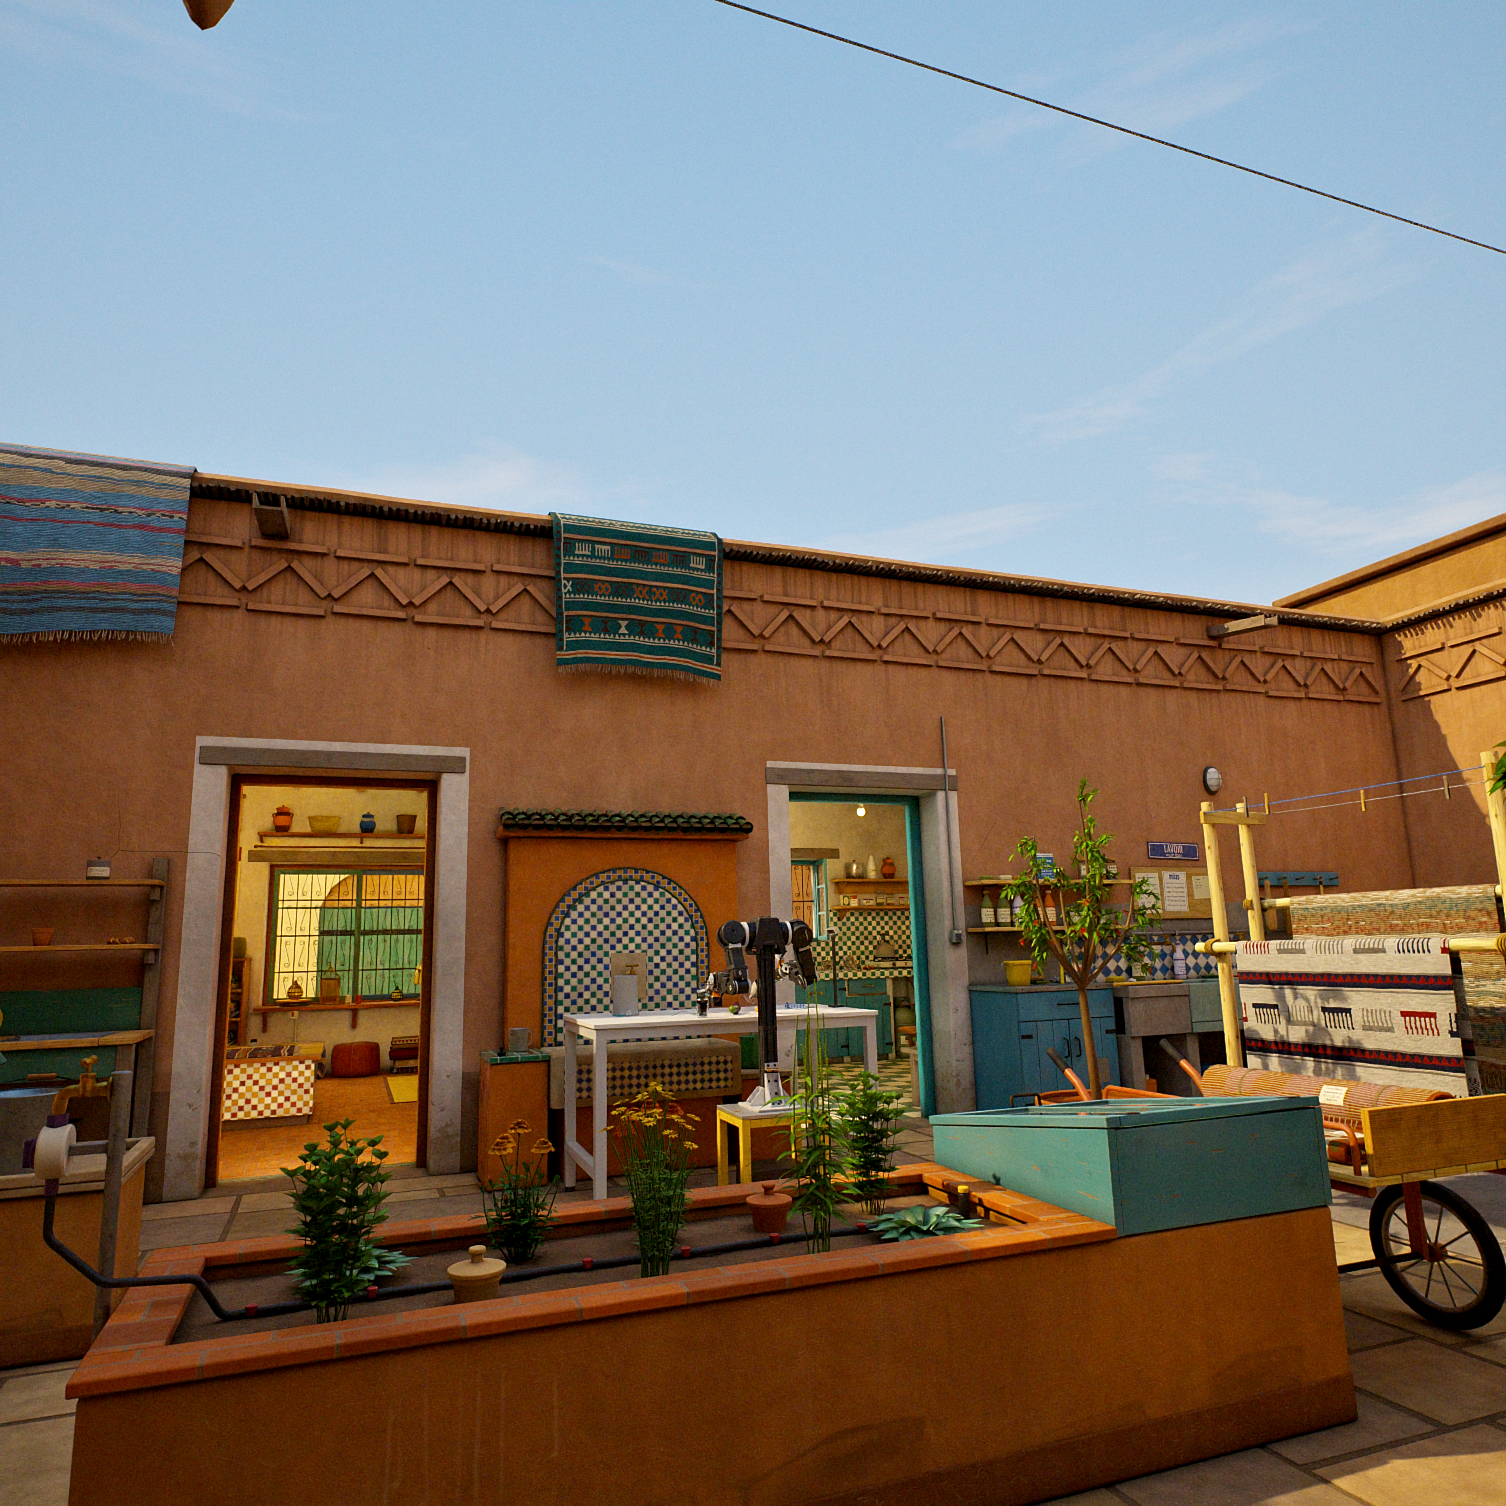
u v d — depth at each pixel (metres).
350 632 5.624
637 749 6.092
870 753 6.652
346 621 5.627
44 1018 4.774
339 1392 1.676
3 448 5.070
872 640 6.779
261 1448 1.625
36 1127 3.158
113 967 4.953
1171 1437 2.203
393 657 5.683
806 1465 1.922
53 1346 2.935
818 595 6.721
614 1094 5.124
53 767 5.012
